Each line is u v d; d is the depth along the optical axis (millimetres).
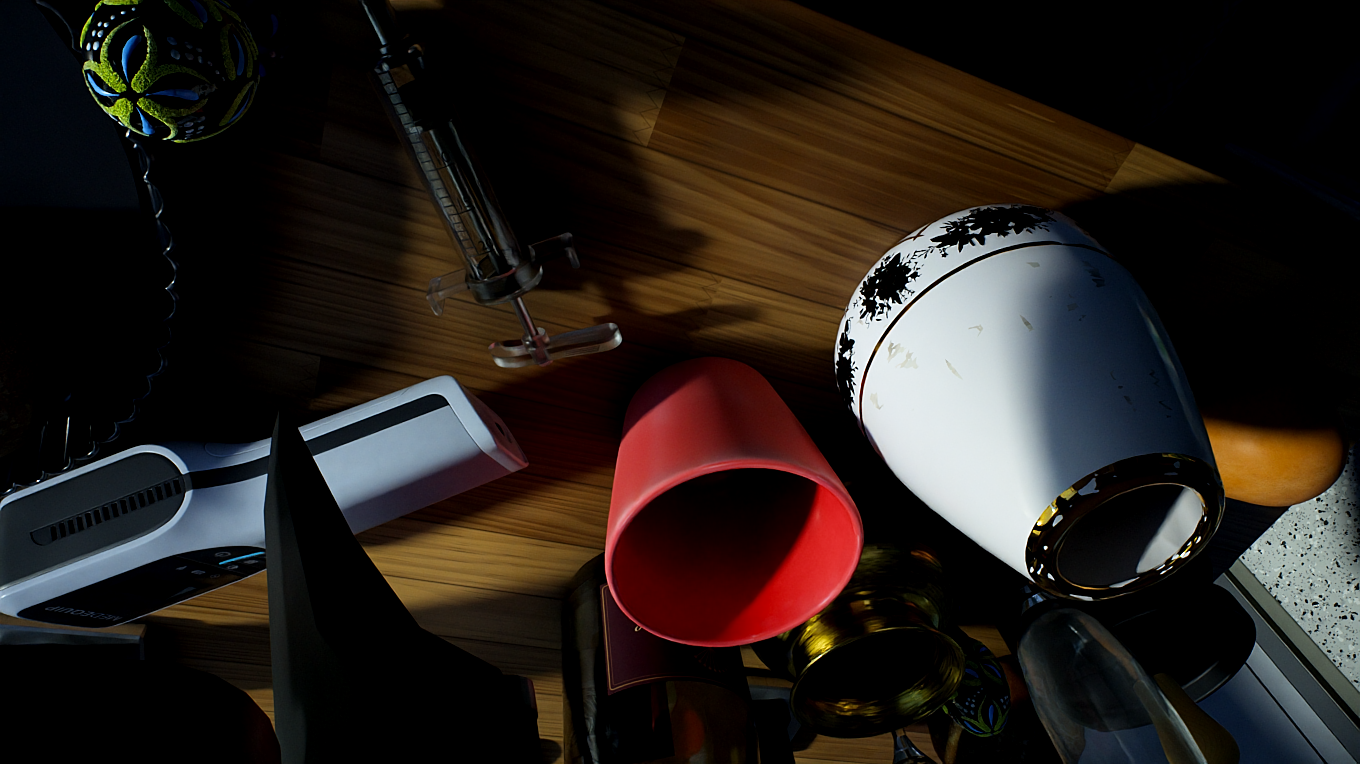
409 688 120
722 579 389
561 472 423
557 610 484
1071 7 598
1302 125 1294
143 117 218
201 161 310
